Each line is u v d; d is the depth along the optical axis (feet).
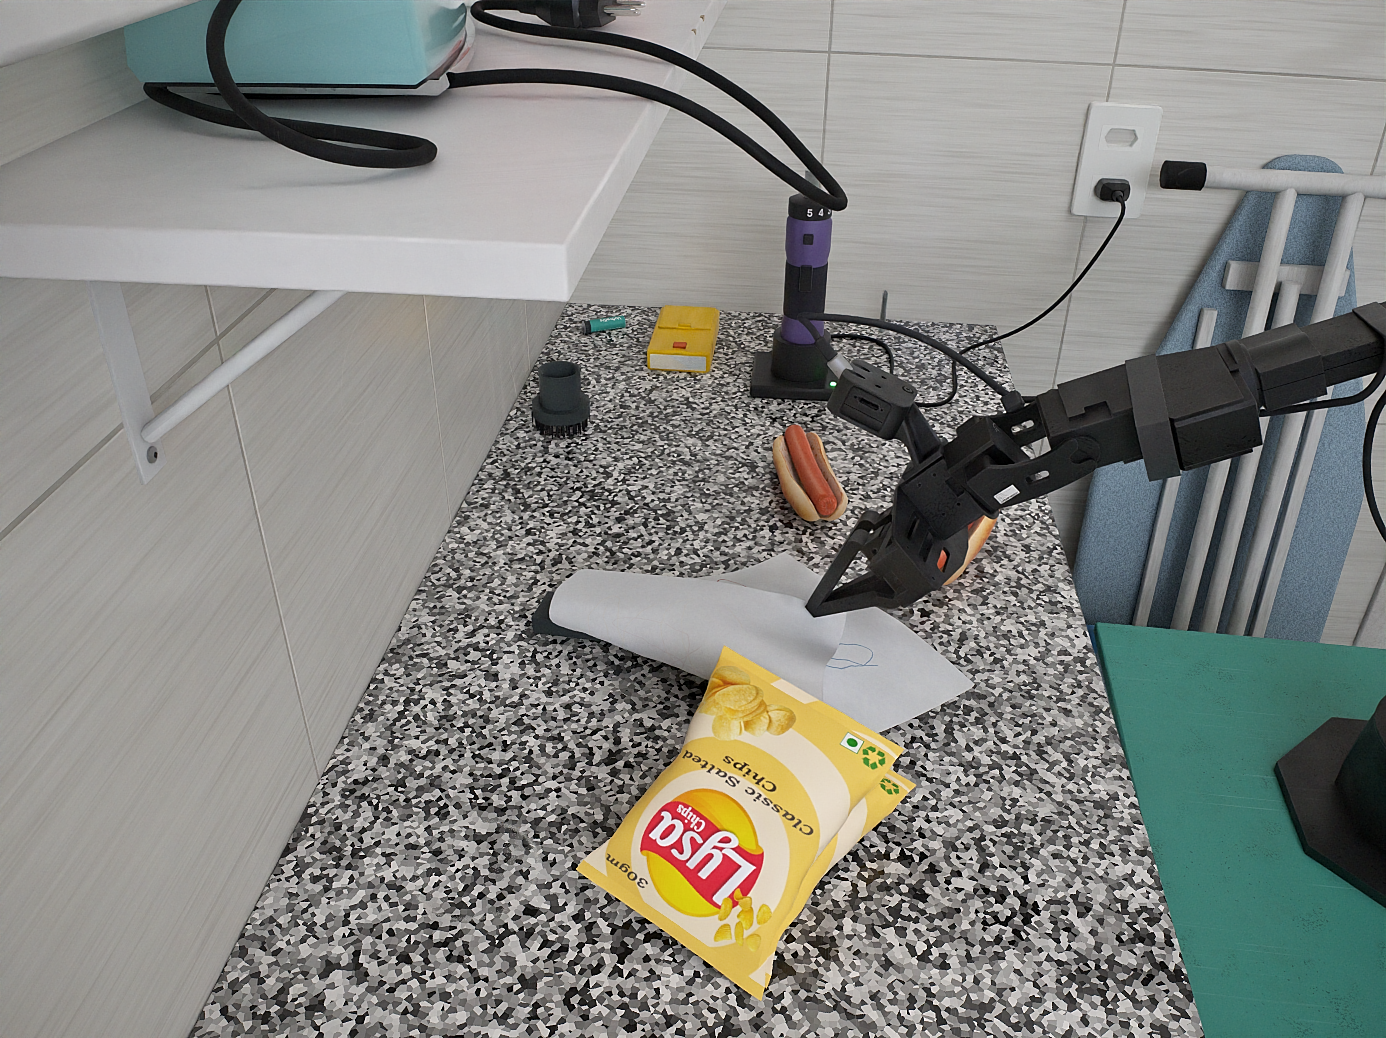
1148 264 4.253
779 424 3.708
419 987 1.947
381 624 2.684
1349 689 3.129
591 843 2.226
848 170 4.179
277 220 1.128
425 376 2.889
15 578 1.374
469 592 2.913
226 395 1.874
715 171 4.228
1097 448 2.181
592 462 3.482
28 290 1.362
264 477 2.032
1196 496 4.509
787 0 3.888
